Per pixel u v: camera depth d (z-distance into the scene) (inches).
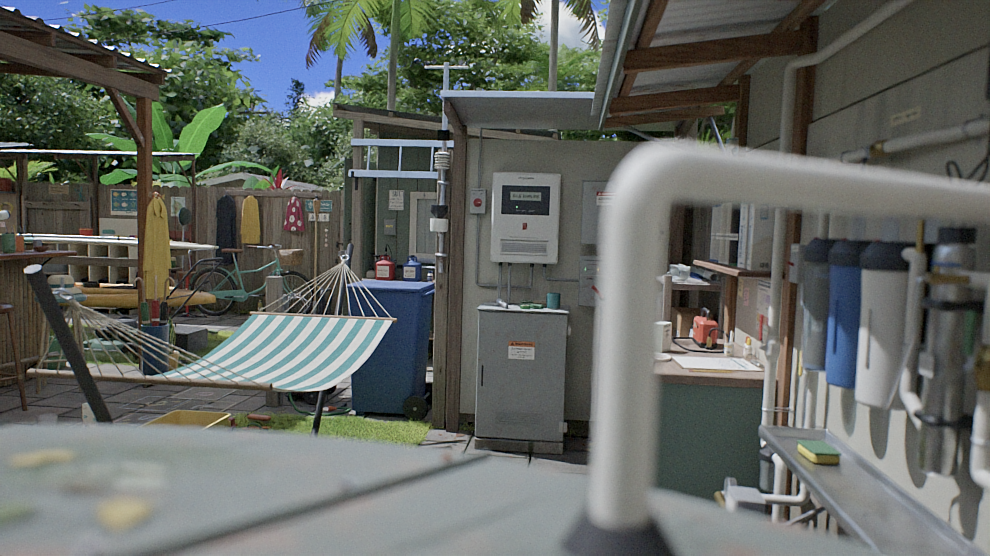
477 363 164.36
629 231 14.59
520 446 164.26
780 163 17.22
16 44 176.67
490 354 163.78
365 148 847.80
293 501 17.25
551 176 166.83
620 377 14.85
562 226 173.31
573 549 15.21
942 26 56.31
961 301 47.54
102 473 18.78
